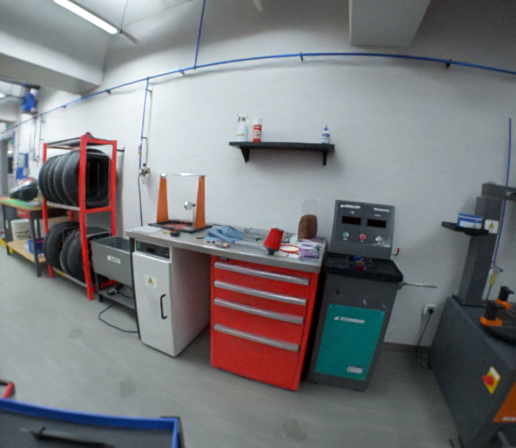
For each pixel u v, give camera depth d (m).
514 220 1.217
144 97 2.117
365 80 1.475
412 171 1.455
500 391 0.637
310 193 1.713
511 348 0.732
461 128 1.292
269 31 1.644
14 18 1.224
